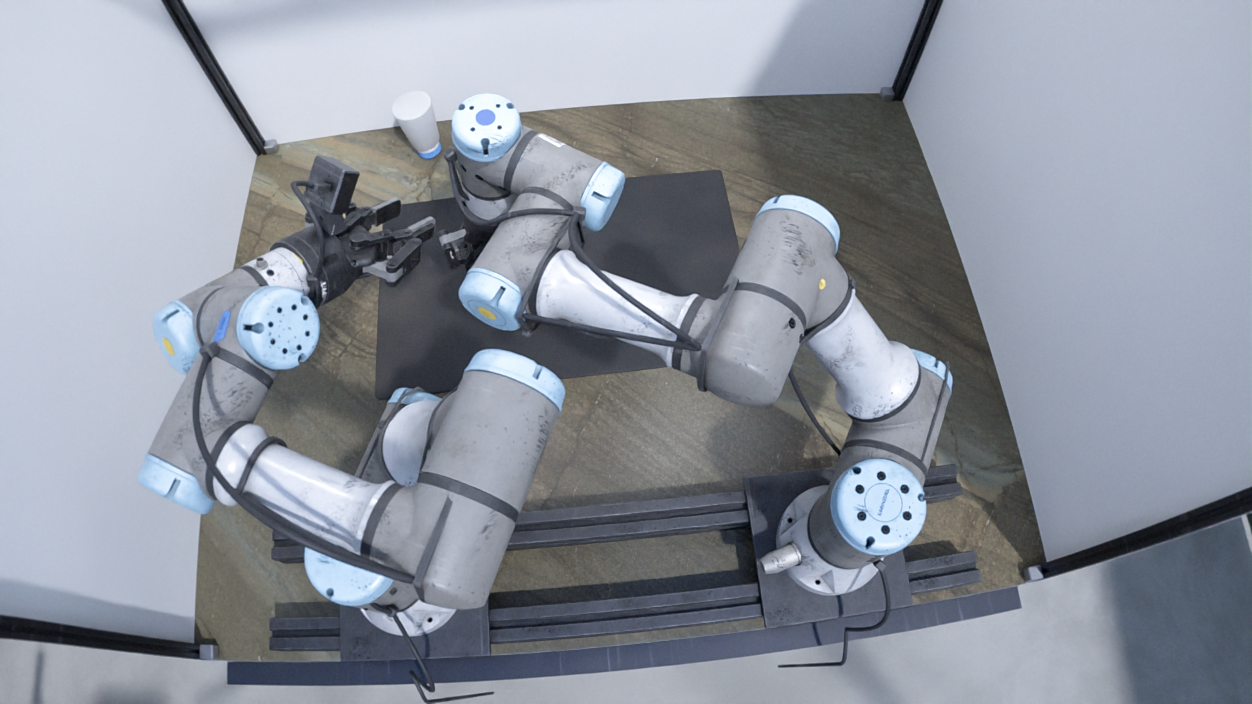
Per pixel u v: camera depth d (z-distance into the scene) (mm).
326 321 995
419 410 647
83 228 666
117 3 703
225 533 867
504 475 469
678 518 846
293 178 1102
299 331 512
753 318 537
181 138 878
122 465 716
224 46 920
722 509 858
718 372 536
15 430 546
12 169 550
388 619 725
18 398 553
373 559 450
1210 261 542
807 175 1103
